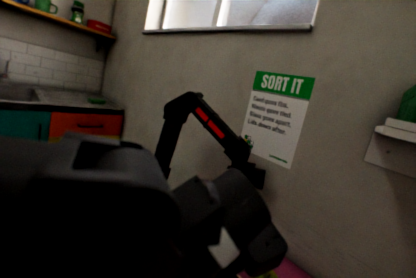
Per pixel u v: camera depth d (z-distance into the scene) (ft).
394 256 1.371
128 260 0.275
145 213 0.290
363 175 1.520
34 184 0.218
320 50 1.773
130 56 4.316
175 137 2.019
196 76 2.848
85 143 0.359
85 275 0.245
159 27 4.201
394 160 1.390
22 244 0.237
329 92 1.710
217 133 1.835
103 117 3.983
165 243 0.305
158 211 0.312
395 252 1.369
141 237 0.278
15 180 0.223
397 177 1.387
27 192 0.224
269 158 2.048
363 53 1.558
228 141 1.812
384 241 1.412
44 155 0.289
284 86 1.980
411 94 1.082
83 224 0.252
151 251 0.294
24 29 3.940
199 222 0.398
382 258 1.413
